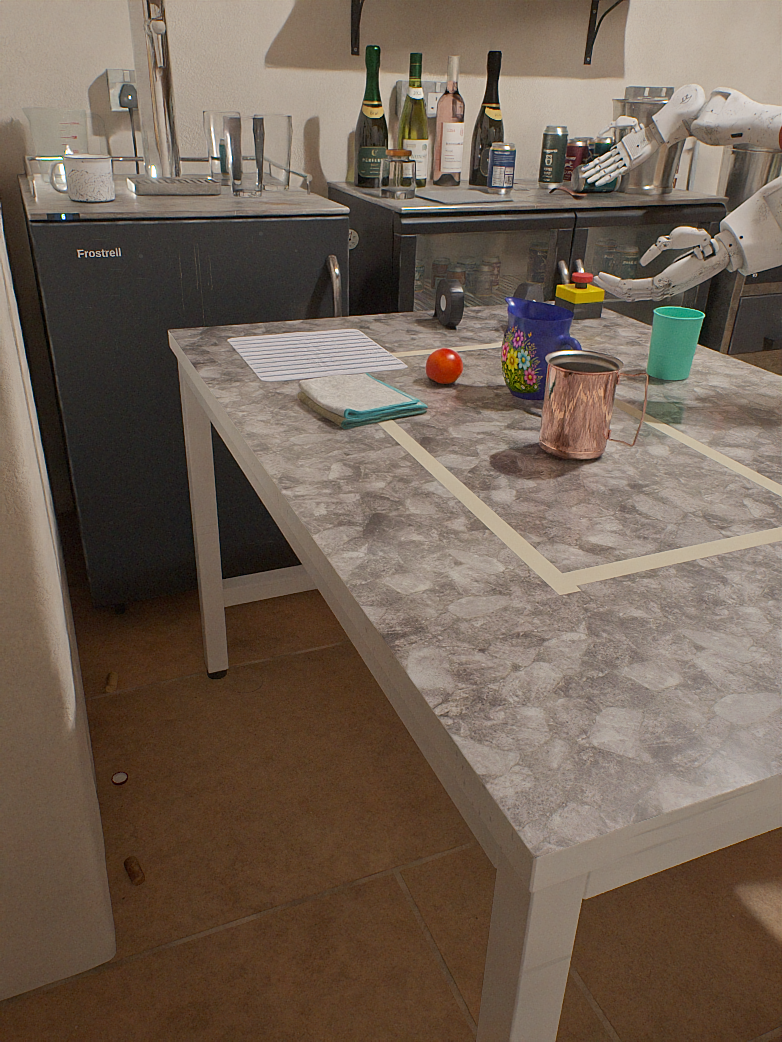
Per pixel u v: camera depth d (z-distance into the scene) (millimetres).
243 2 2073
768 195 1103
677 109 1932
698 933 1307
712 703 631
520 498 931
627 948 1280
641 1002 1207
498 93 2205
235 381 1256
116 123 2081
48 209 1532
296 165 2285
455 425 1123
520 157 2522
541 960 573
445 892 1354
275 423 1110
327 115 2260
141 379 1686
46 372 2272
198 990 1202
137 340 1650
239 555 1953
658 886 1379
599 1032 1168
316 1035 1151
